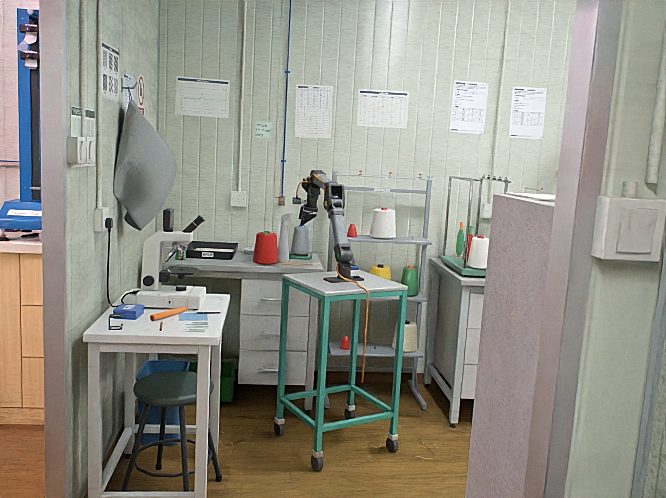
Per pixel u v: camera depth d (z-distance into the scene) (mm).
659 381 930
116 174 2647
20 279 3012
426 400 3706
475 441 1650
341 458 2948
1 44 3440
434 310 3839
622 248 865
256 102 3618
